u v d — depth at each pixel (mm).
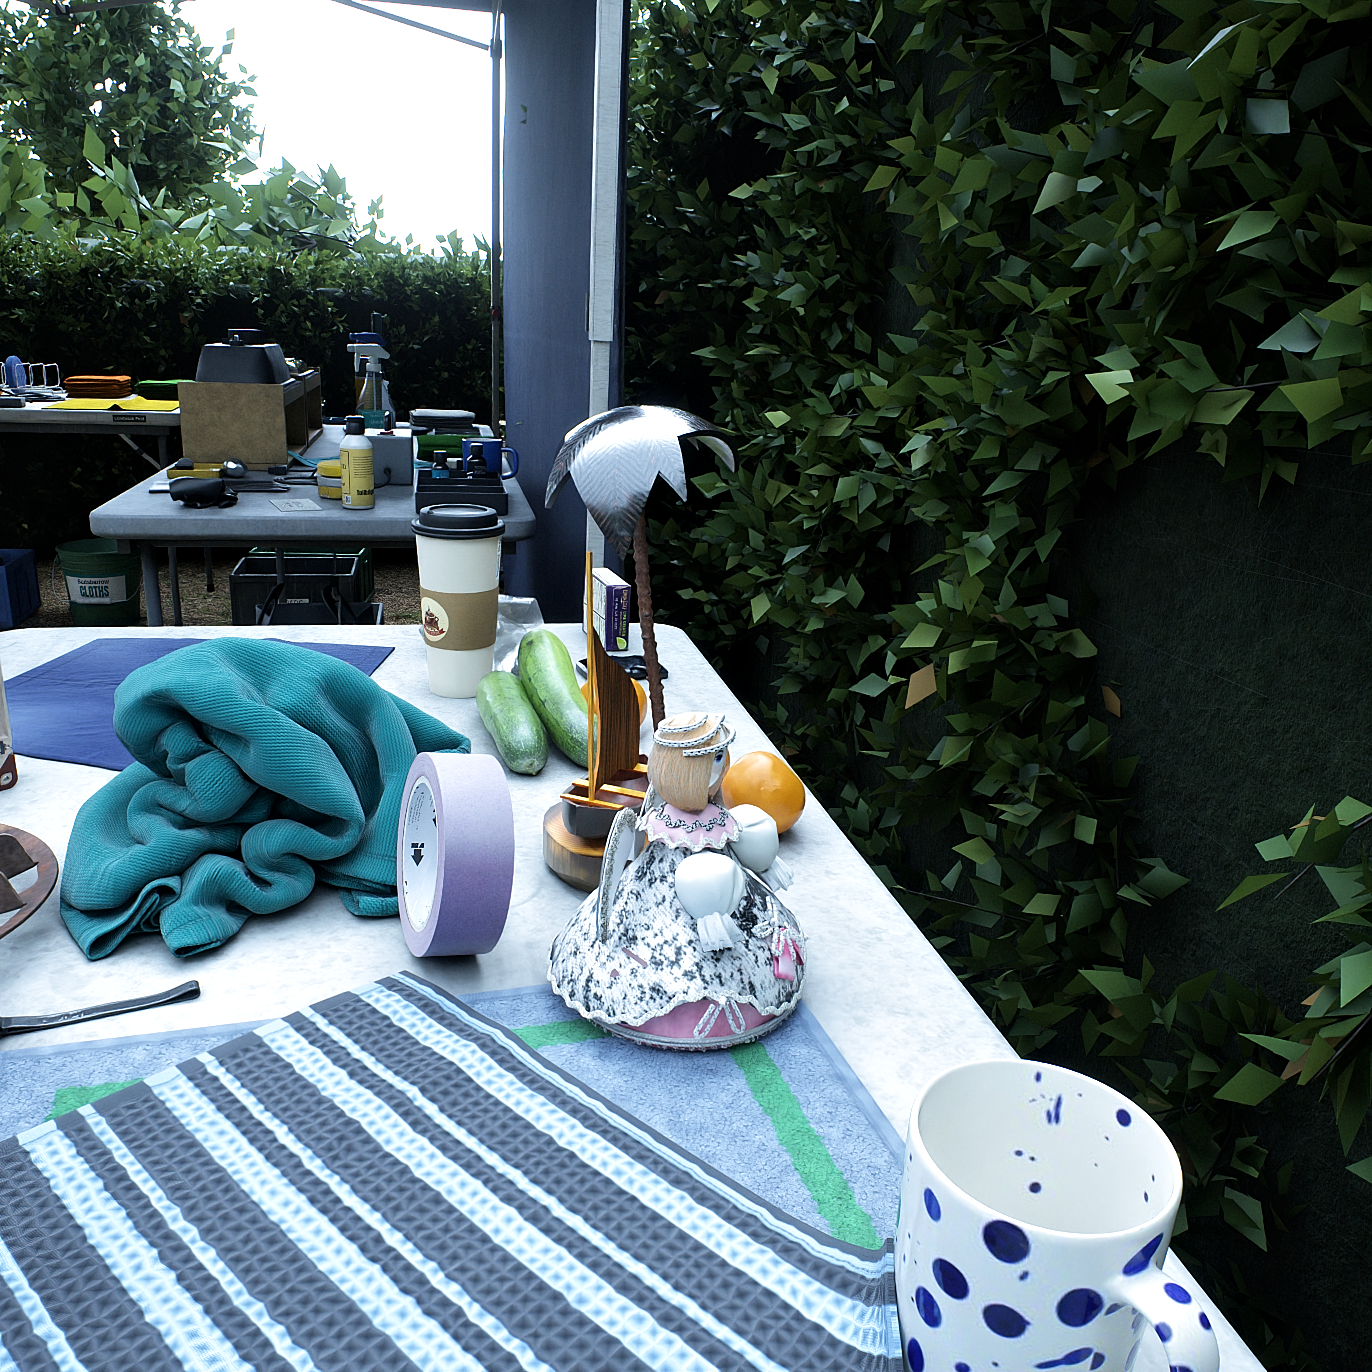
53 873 625
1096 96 854
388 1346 369
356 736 680
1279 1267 761
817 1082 517
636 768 734
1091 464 893
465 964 605
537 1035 541
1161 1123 769
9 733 779
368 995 563
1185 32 766
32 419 3444
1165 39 772
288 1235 412
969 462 988
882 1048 551
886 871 1046
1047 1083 379
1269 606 763
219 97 44030
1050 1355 318
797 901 690
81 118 40060
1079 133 778
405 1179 443
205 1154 449
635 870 558
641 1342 376
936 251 1139
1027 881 939
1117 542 934
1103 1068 968
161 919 599
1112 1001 760
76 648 1102
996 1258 314
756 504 1548
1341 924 705
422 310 4713
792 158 1458
